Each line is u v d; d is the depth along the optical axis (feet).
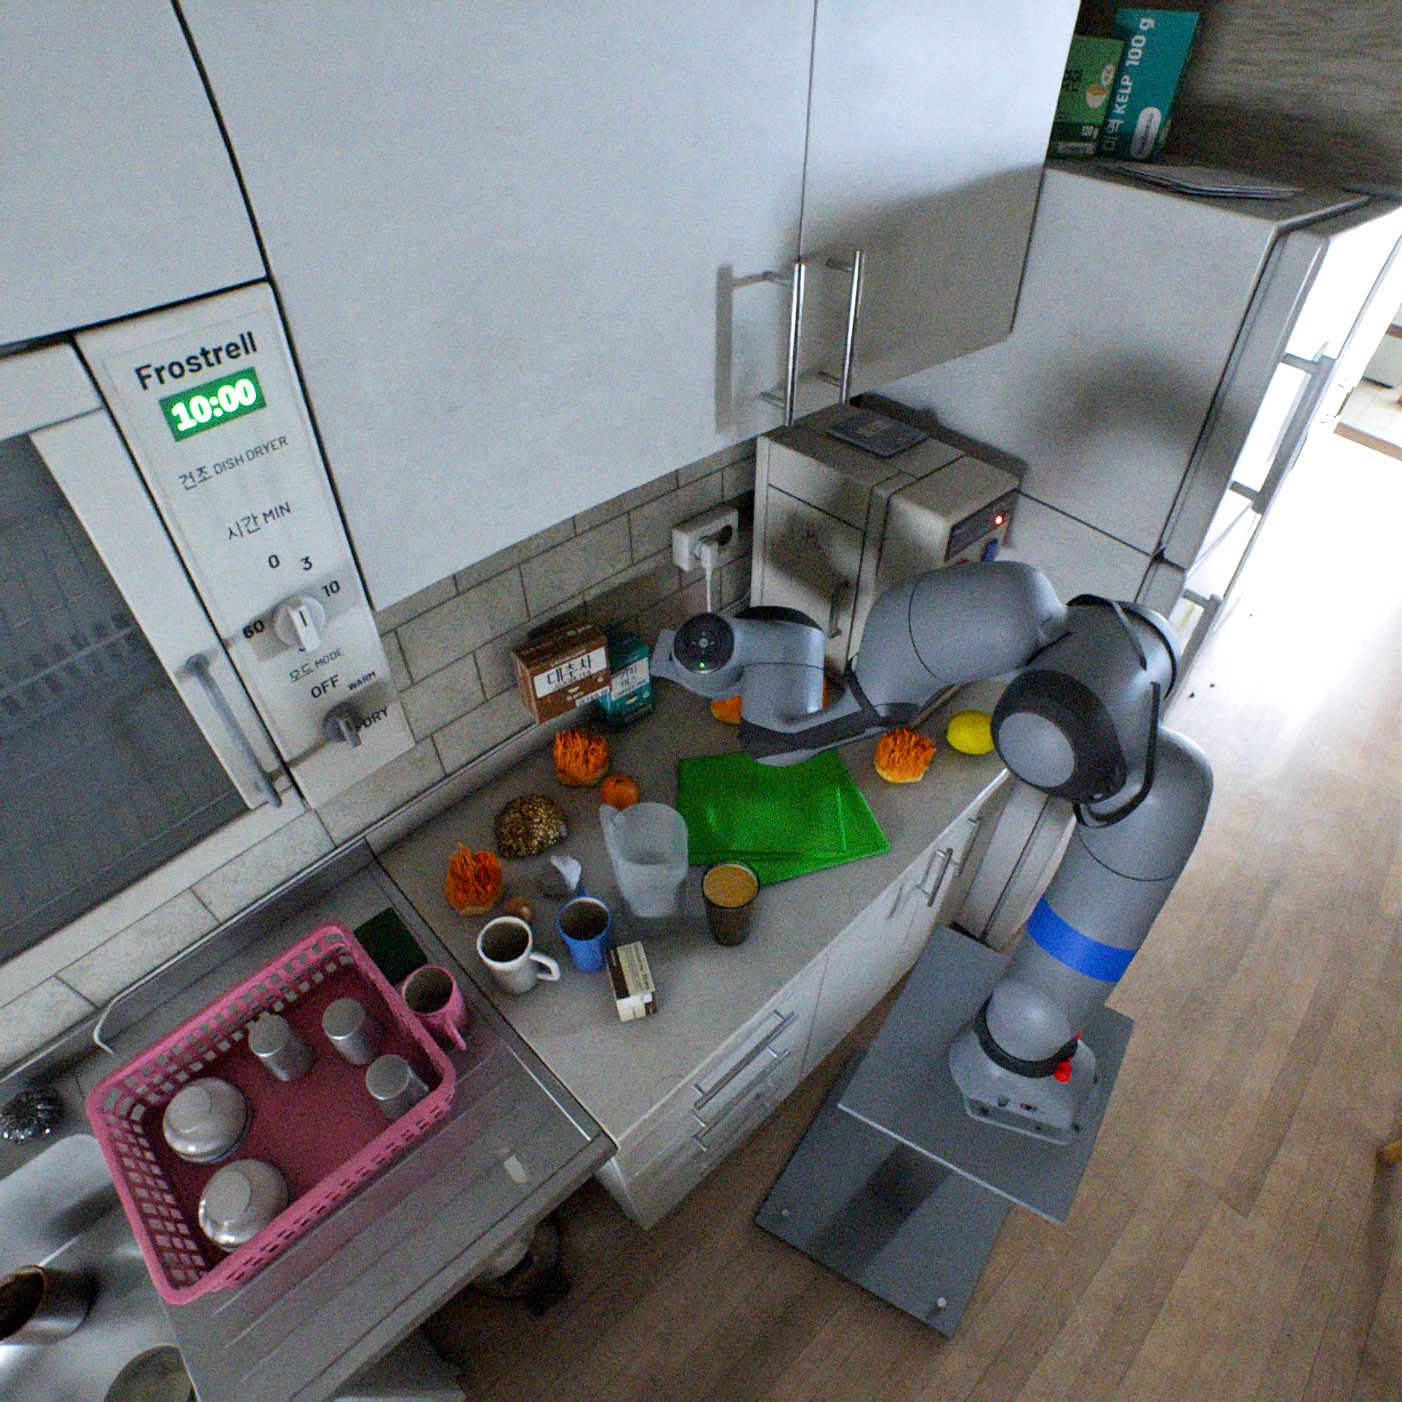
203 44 1.101
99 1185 3.027
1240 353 3.021
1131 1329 4.626
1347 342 4.212
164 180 1.157
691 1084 3.229
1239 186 2.959
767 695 3.004
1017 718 1.997
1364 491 13.343
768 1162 5.456
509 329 1.835
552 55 1.488
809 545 4.297
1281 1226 5.034
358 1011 3.031
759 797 4.118
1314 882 7.162
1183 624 4.519
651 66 1.656
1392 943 6.670
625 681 4.272
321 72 1.227
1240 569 5.654
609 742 4.417
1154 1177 5.324
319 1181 2.766
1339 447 14.739
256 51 1.149
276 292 1.405
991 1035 3.176
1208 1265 4.880
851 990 5.013
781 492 4.233
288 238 1.348
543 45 1.463
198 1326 2.393
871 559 4.028
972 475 3.900
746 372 2.526
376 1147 2.597
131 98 1.077
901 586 2.432
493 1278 4.058
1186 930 6.806
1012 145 2.803
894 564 3.934
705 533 4.251
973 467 3.963
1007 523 4.364
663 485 3.998
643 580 4.291
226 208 1.243
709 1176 5.376
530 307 1.839
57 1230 2.968
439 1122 2.980
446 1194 2.787
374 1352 2.386
